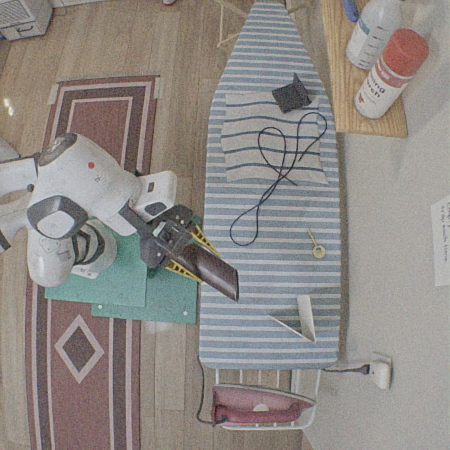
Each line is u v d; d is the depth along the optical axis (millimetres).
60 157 489
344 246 1131
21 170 621
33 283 1900
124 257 1166
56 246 796
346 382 998
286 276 1031
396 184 752
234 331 1007
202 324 1012
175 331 1856
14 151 1956
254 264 1038
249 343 1000
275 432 1753
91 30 2190
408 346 648
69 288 1151
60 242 805
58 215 536
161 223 615
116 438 1748
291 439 1743
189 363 1827
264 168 1083
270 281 1029
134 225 570
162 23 2183
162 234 568
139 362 1824
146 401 1792
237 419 838
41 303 1880
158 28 2175
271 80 1136
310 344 996
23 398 1789
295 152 1092
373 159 890
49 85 2120
